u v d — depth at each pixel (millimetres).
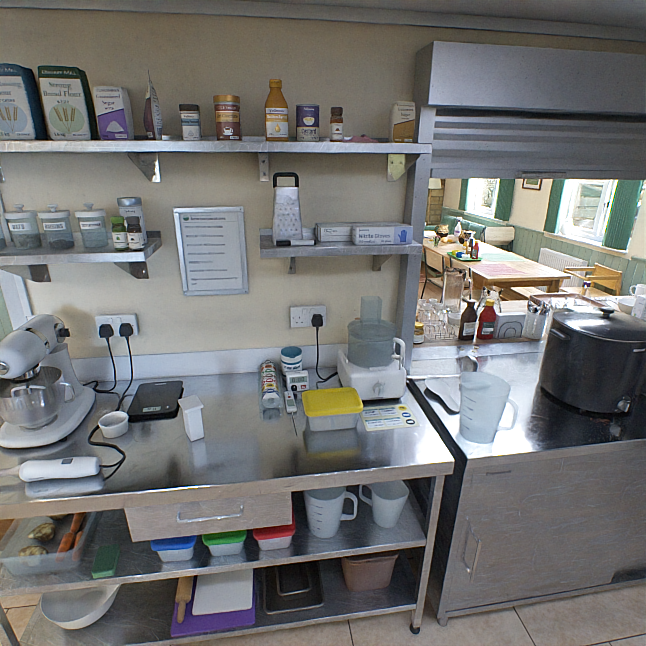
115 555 1287
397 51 1365
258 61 1318
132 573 1264
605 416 1431
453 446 1321
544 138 1476
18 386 1340
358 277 1647
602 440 1307
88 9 1193
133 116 1324
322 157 1457
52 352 1383
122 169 1377
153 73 1288
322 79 1364
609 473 1363
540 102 1349
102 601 1505
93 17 1211
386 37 1345
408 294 1612
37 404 1220
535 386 1623
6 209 1369
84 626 1383
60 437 1280
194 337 1640
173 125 1351
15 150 1098
